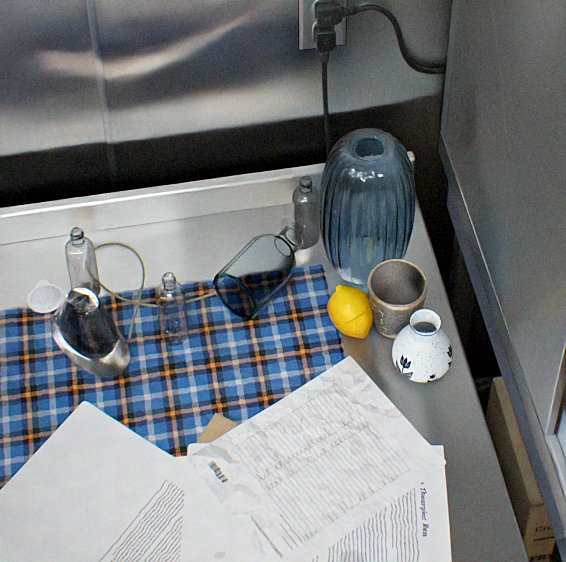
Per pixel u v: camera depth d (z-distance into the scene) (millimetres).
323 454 1860
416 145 2235
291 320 2015
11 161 2080
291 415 1904
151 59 1998
